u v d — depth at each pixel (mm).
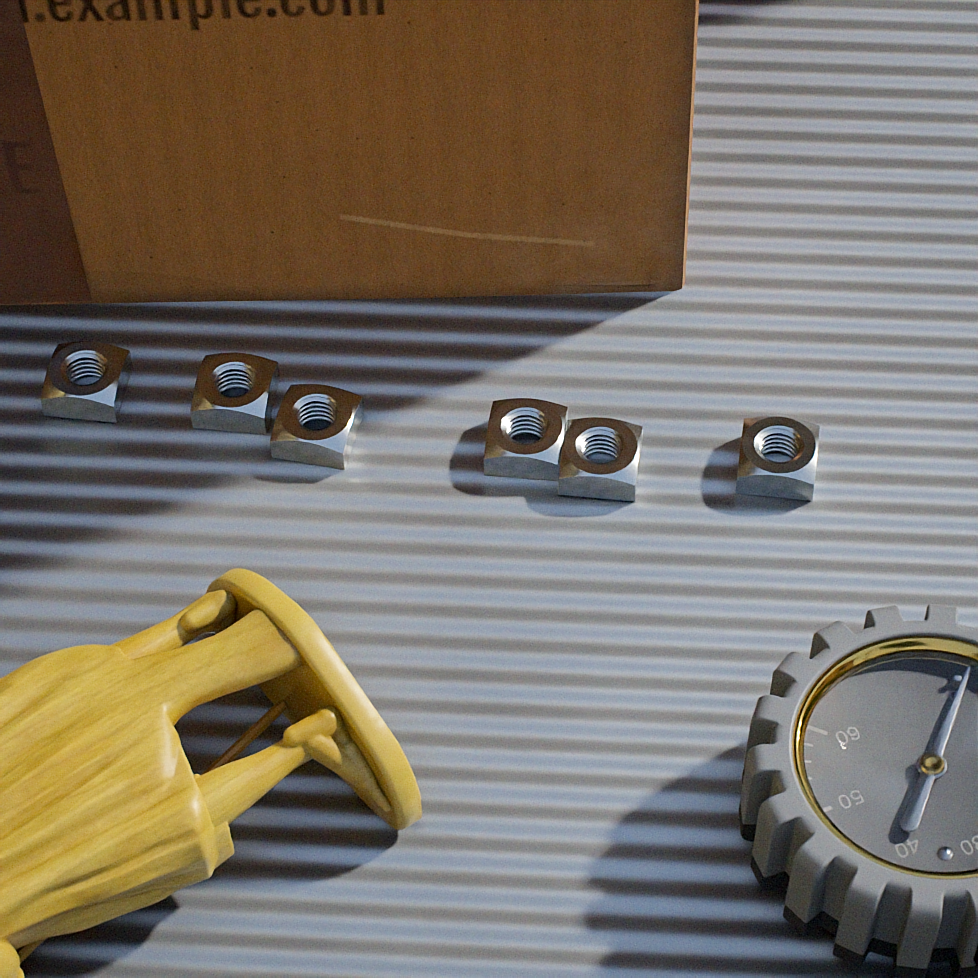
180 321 664
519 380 650
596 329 660
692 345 656
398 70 608
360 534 623
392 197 639
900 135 698
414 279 661
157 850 543
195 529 625
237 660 561
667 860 570
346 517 626
